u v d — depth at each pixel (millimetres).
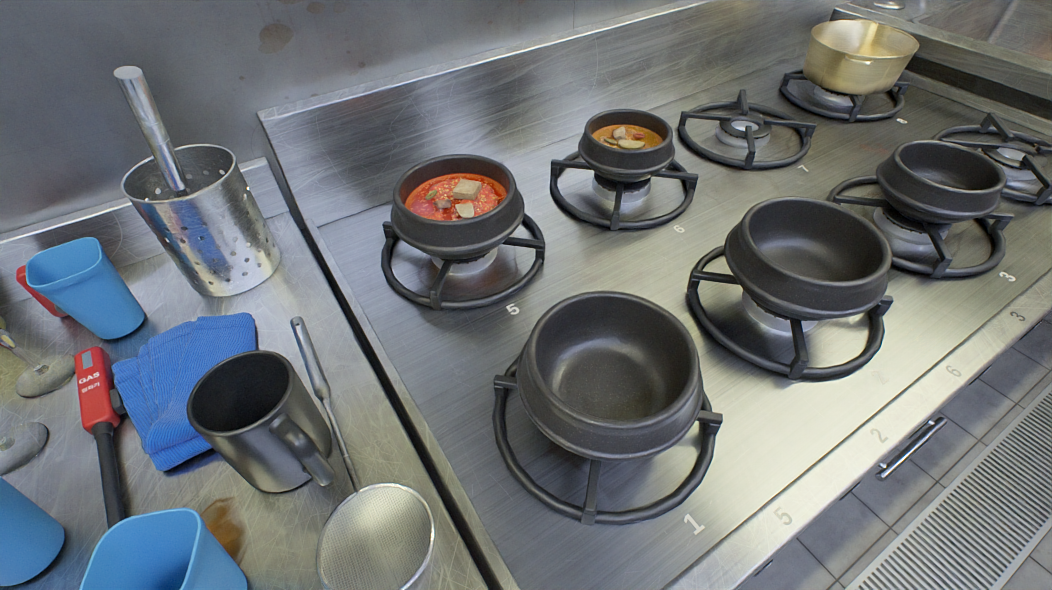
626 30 849
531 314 632
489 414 536
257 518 431
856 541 1158
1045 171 829
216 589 343
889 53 994
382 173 761
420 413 516
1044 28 1248
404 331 616
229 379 427
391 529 423
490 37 757
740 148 892
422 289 665
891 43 987
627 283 667
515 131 850
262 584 396
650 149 706
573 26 825
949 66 1004
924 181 644
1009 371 1469
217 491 447
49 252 526
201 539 328
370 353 649
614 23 837
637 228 740
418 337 609
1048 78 892
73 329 580
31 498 446
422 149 774
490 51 764
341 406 505
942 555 1136
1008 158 816
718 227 743
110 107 562
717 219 756
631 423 403
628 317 515
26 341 569
